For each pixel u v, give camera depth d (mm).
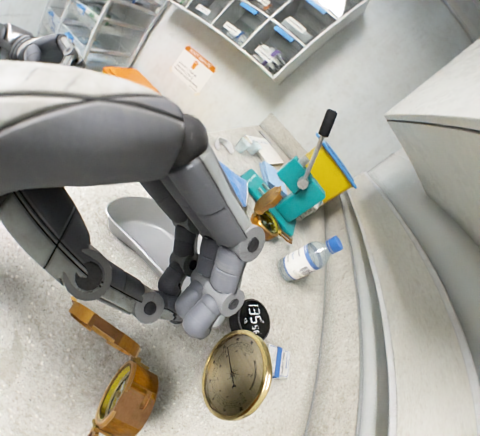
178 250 111
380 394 199
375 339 301
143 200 243
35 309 112
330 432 189
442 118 173
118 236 219
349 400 224
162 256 257
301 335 363
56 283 142
